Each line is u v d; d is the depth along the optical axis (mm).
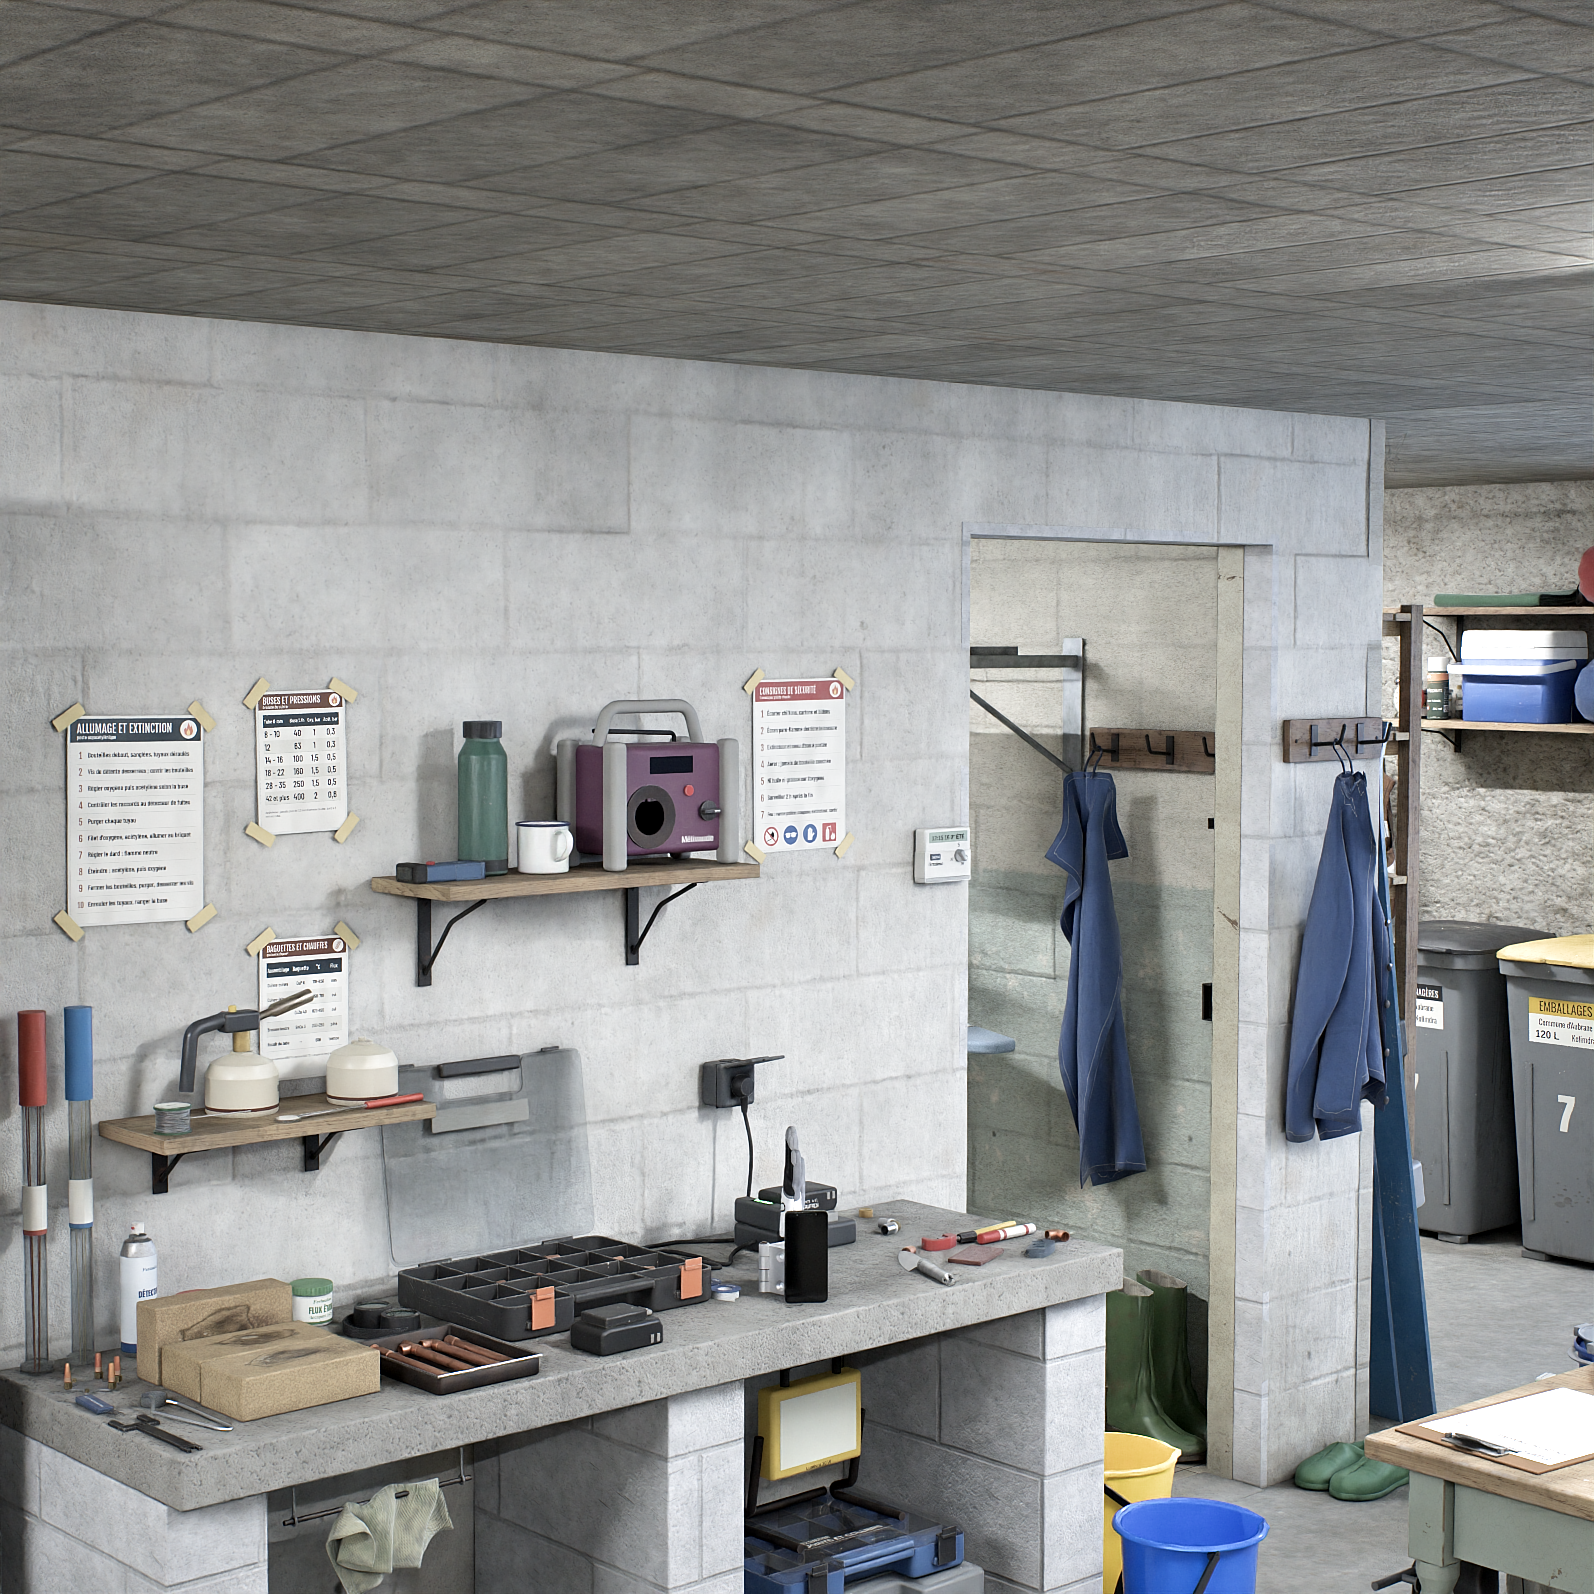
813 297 3762
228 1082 3992
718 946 4745
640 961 4631
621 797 4345
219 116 2439
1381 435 5930
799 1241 4271
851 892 4951
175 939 4043
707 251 3306
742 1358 4093
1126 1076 6304
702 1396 4096
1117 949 6272
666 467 4616
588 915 4553
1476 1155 8142
